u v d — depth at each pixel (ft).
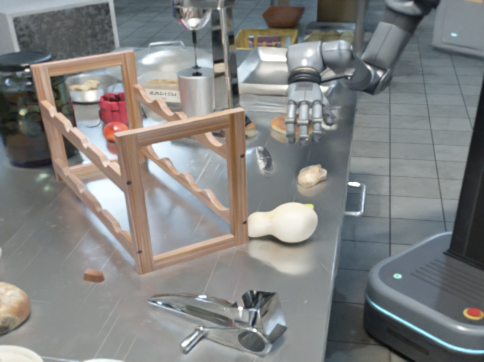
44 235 3.756
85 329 2.998
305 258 3.473
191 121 3.038
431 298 5.815
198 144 4.878
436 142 10.698
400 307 5.848
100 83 5.974
